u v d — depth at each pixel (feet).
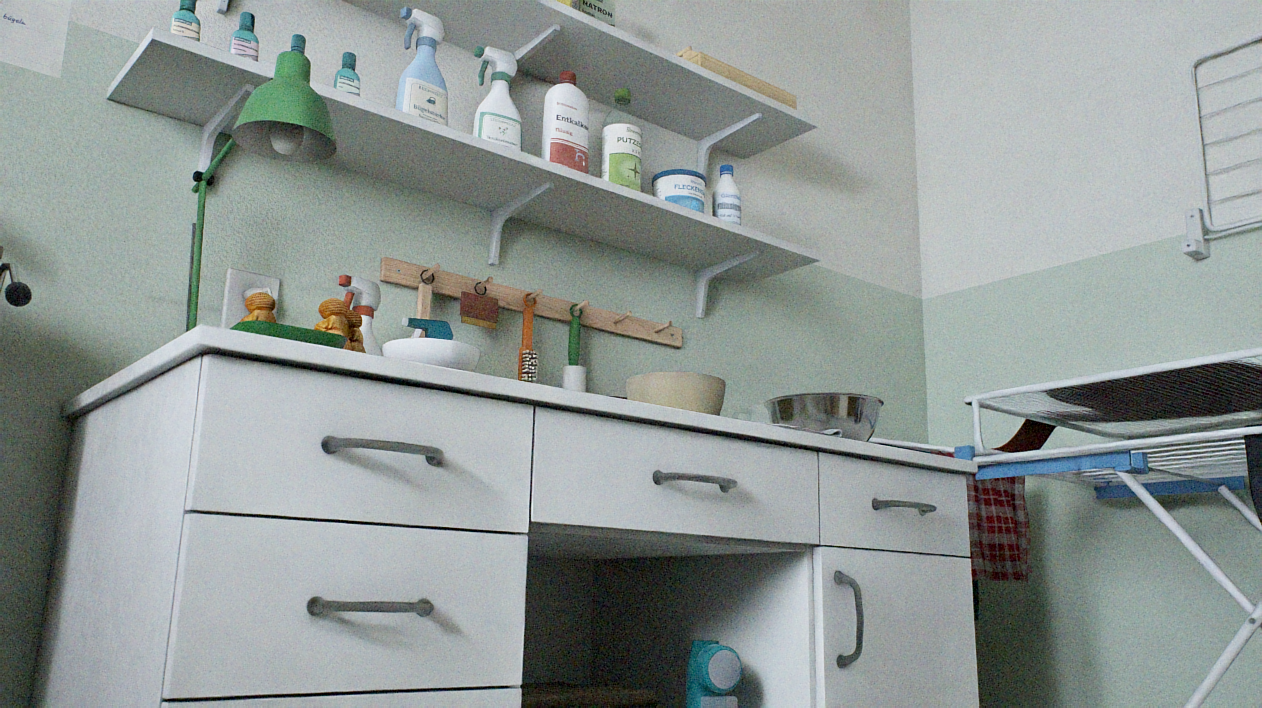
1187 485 7.389
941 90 10.020
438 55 6.779
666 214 6.836
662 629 6.248
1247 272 7.647
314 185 6.079
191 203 5.613
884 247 9.549
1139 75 8.522
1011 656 8.561
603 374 7.213
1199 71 8.155
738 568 5.849
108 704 3.839
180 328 5.469
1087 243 8.627
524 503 4.349
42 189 5.166
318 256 6.021
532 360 6.656
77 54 5.376
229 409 3.646
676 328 7.652
